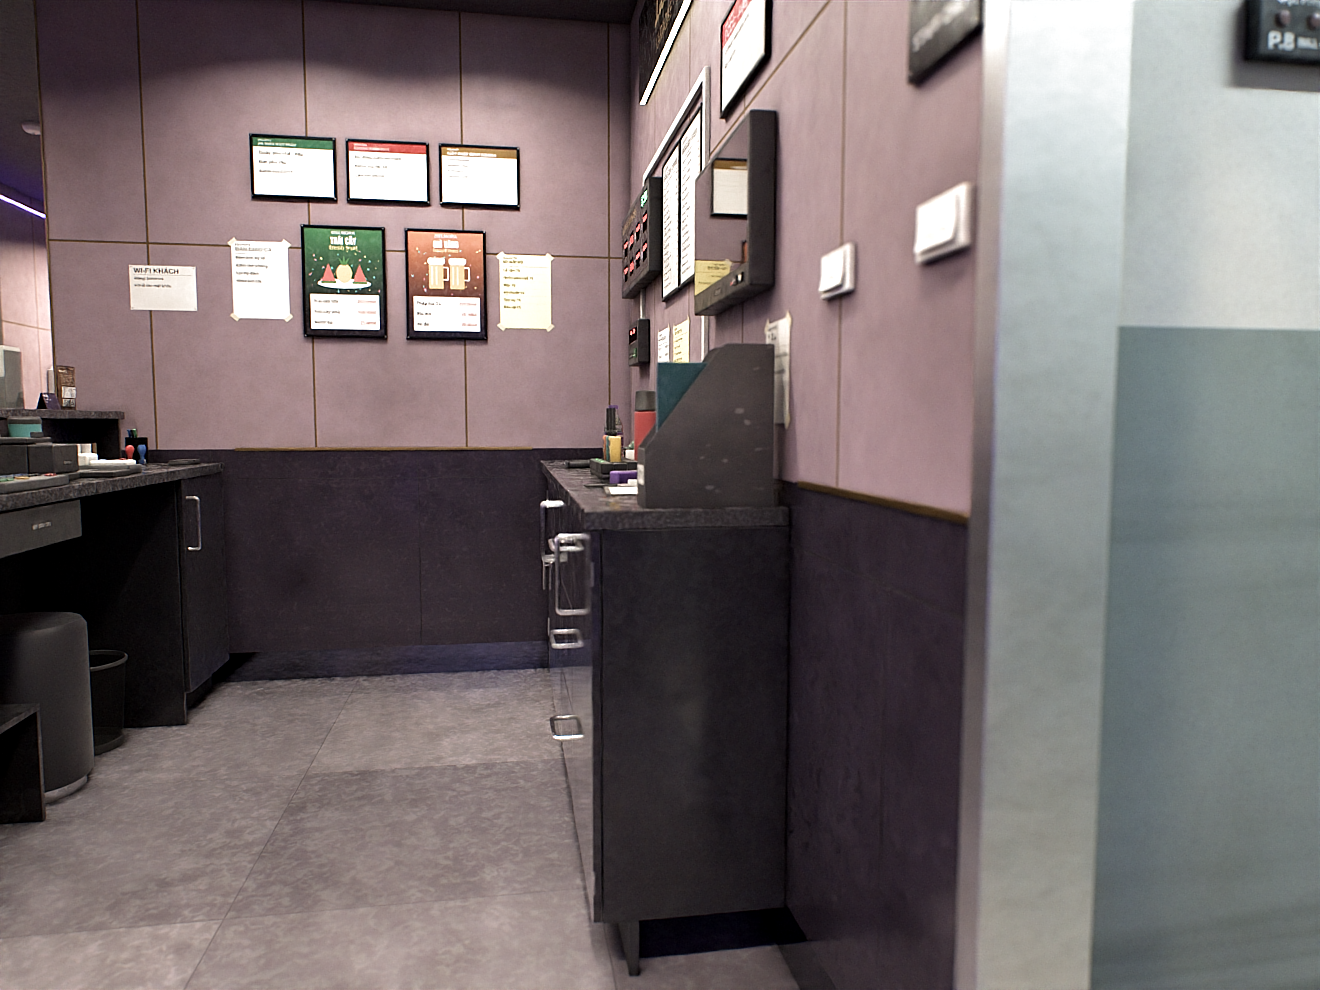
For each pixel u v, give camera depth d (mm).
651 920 1909
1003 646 988
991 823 1004
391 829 2333
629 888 1701
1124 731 1332
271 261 3543
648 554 1654
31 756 2359
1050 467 980
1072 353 973
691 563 1669
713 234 2044
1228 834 1377
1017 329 960
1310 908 1414
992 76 959
